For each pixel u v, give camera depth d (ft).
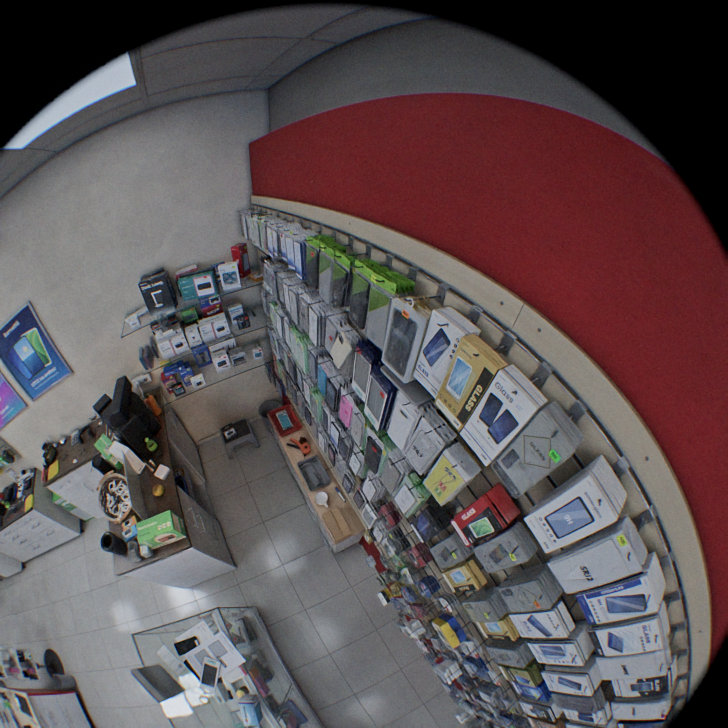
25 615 4.615
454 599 2.829
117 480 5.042
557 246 0.803
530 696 1.538
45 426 5.074
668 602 0.433
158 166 2.521
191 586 6.823
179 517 4.677
